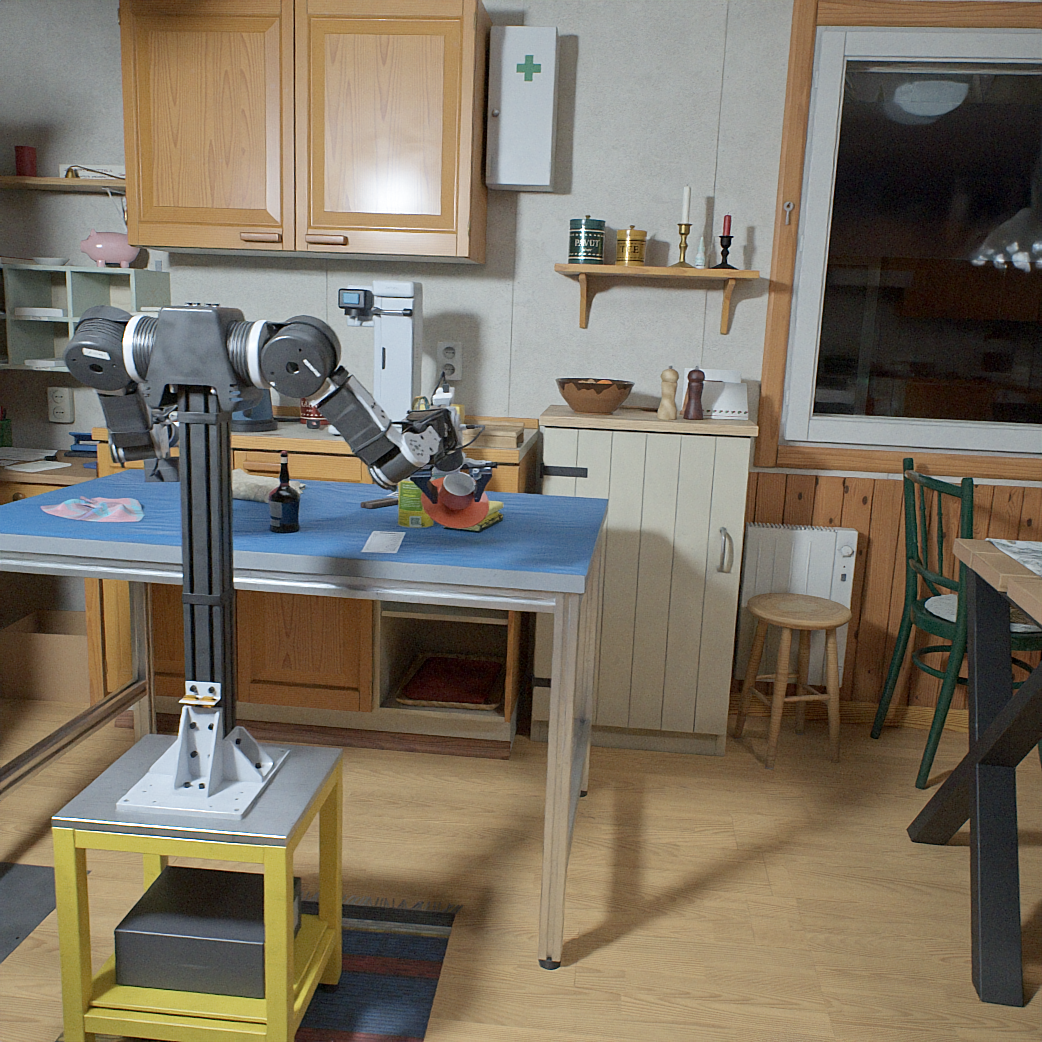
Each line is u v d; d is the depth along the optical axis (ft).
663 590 9.396
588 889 7.396
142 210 9.489
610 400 9.305
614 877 7.569
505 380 10.452
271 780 5.494
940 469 10.110
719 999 6.251
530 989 6.273
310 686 9.443
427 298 10.376
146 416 5.443
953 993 6.398
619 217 10.022
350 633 9.311
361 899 7.127
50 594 11.466
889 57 9.447
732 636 9.410
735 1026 6.017
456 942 6.711
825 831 8.390
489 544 6.599
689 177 9.880
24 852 7.583
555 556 6.343
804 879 7.648
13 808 8.225
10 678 10.407
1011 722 6.541
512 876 7.527
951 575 10.303
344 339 10.549
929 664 10.502
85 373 5.051
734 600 9.343
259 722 9.773
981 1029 6.079
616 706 9.662
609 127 9.871
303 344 4.828
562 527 7.226
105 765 9.049
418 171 9.127
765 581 10.220
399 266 10.344
